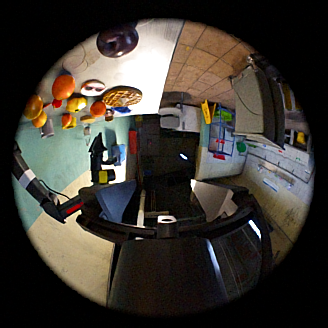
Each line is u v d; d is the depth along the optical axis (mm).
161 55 52
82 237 295
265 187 1404
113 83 124
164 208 4579
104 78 87
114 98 208
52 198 94
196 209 3901
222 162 2386
